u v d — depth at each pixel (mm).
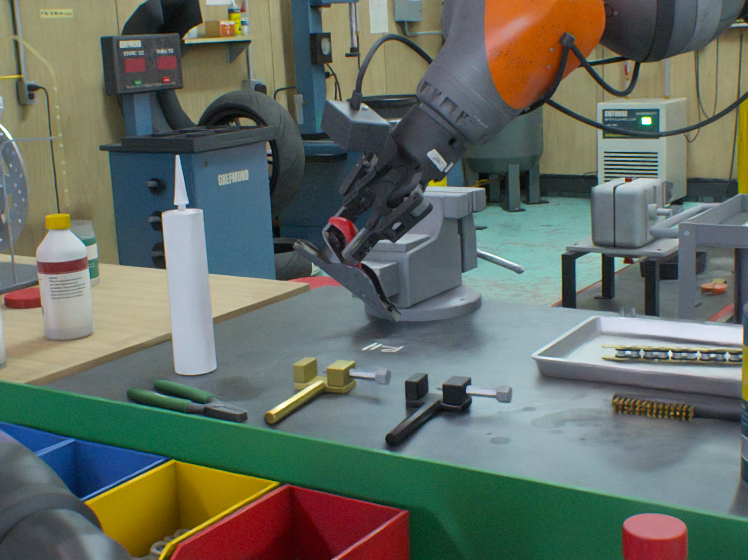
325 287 1841
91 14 5619
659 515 606
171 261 1370
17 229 1944
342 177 6504
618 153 7802
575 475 1029
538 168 8397
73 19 5527
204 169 4883
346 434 1164
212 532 787
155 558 883
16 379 1417
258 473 900
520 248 6797
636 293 4675
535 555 774
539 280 5929
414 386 1228
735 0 1251
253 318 1663
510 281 5941
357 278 1225
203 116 5478
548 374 1315
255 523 825
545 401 1233
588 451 1084
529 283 5873
